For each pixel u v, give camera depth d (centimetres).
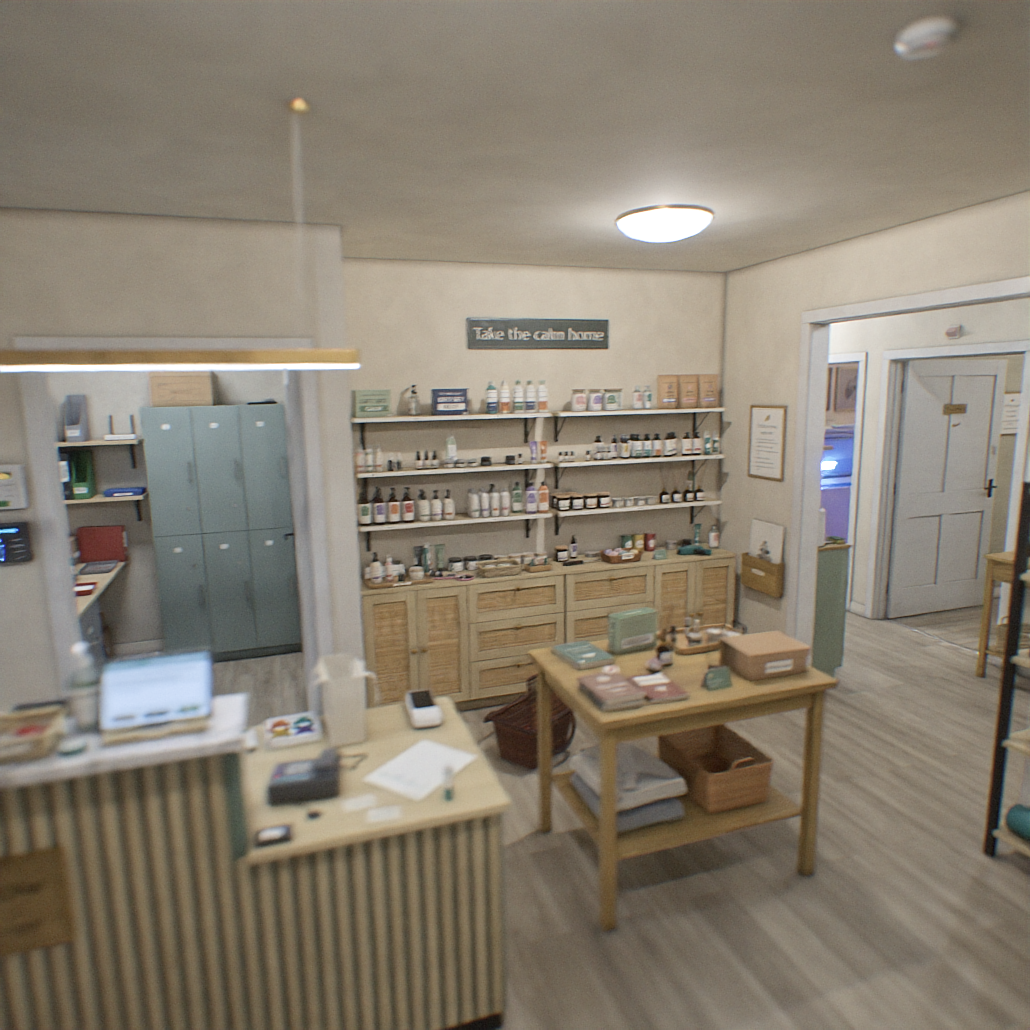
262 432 488.8
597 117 197.1
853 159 238.0
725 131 209.7
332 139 210.3
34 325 287.4
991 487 575.8
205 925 175.1
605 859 242.7
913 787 333.0
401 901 191.0
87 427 486.8
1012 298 295.9
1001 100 190.5
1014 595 266.1
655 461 446.3
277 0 135.8
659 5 140.1
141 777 166.5
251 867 176.6
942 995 219.5
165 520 478.2
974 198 291.2
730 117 198.9
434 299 411.6
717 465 489.6
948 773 344.4
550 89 178.2
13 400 289.2
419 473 400.2
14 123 193.6
